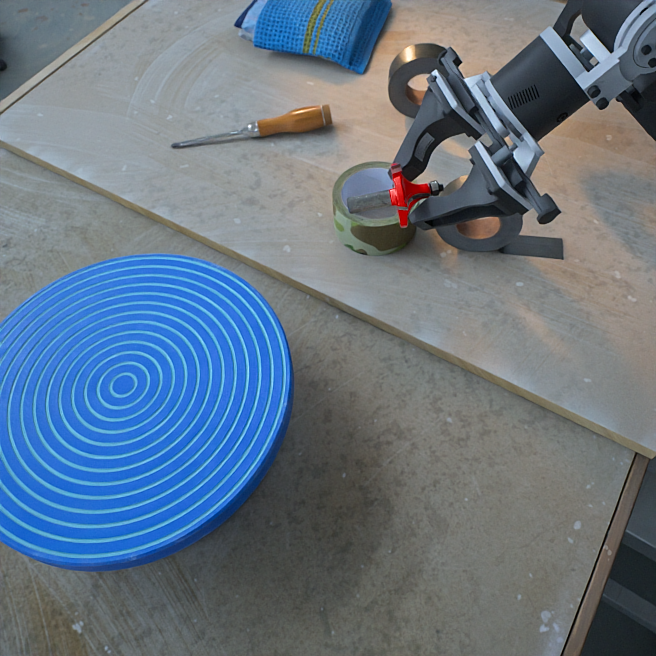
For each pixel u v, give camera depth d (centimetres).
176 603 54.6
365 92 89.1
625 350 64.0
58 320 59.4
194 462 50.8
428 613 53.2
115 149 85.1
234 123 86.8
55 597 55.4
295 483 59.9
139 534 48.0
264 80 91.8
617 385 61.9
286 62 93.9
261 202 78.3
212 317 58.8
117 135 86.7
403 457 60.8
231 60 94.9
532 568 54.7
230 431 52.2
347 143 83.4
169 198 79.5
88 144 85.9
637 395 61.2
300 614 53.6
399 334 67.6
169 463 50.9
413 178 49.8
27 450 52.2
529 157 42.0
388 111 86.5
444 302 68.4
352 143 83.4
